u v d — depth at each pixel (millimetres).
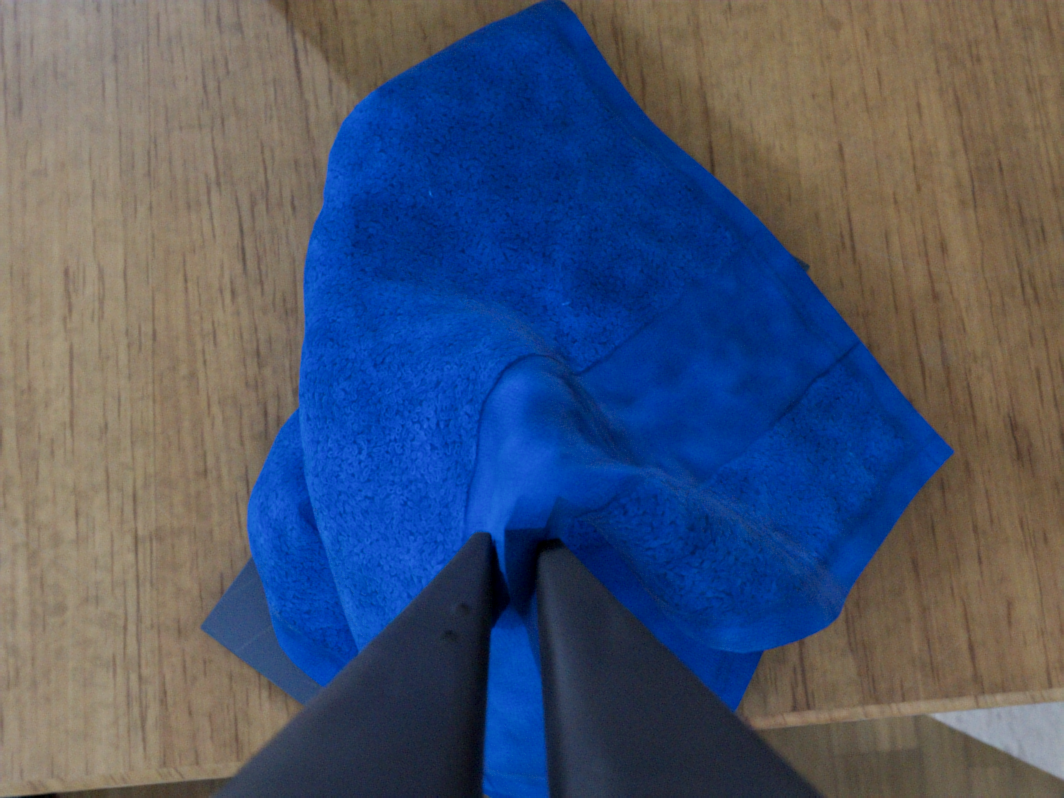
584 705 93
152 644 238
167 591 241
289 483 213
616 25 267
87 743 234
